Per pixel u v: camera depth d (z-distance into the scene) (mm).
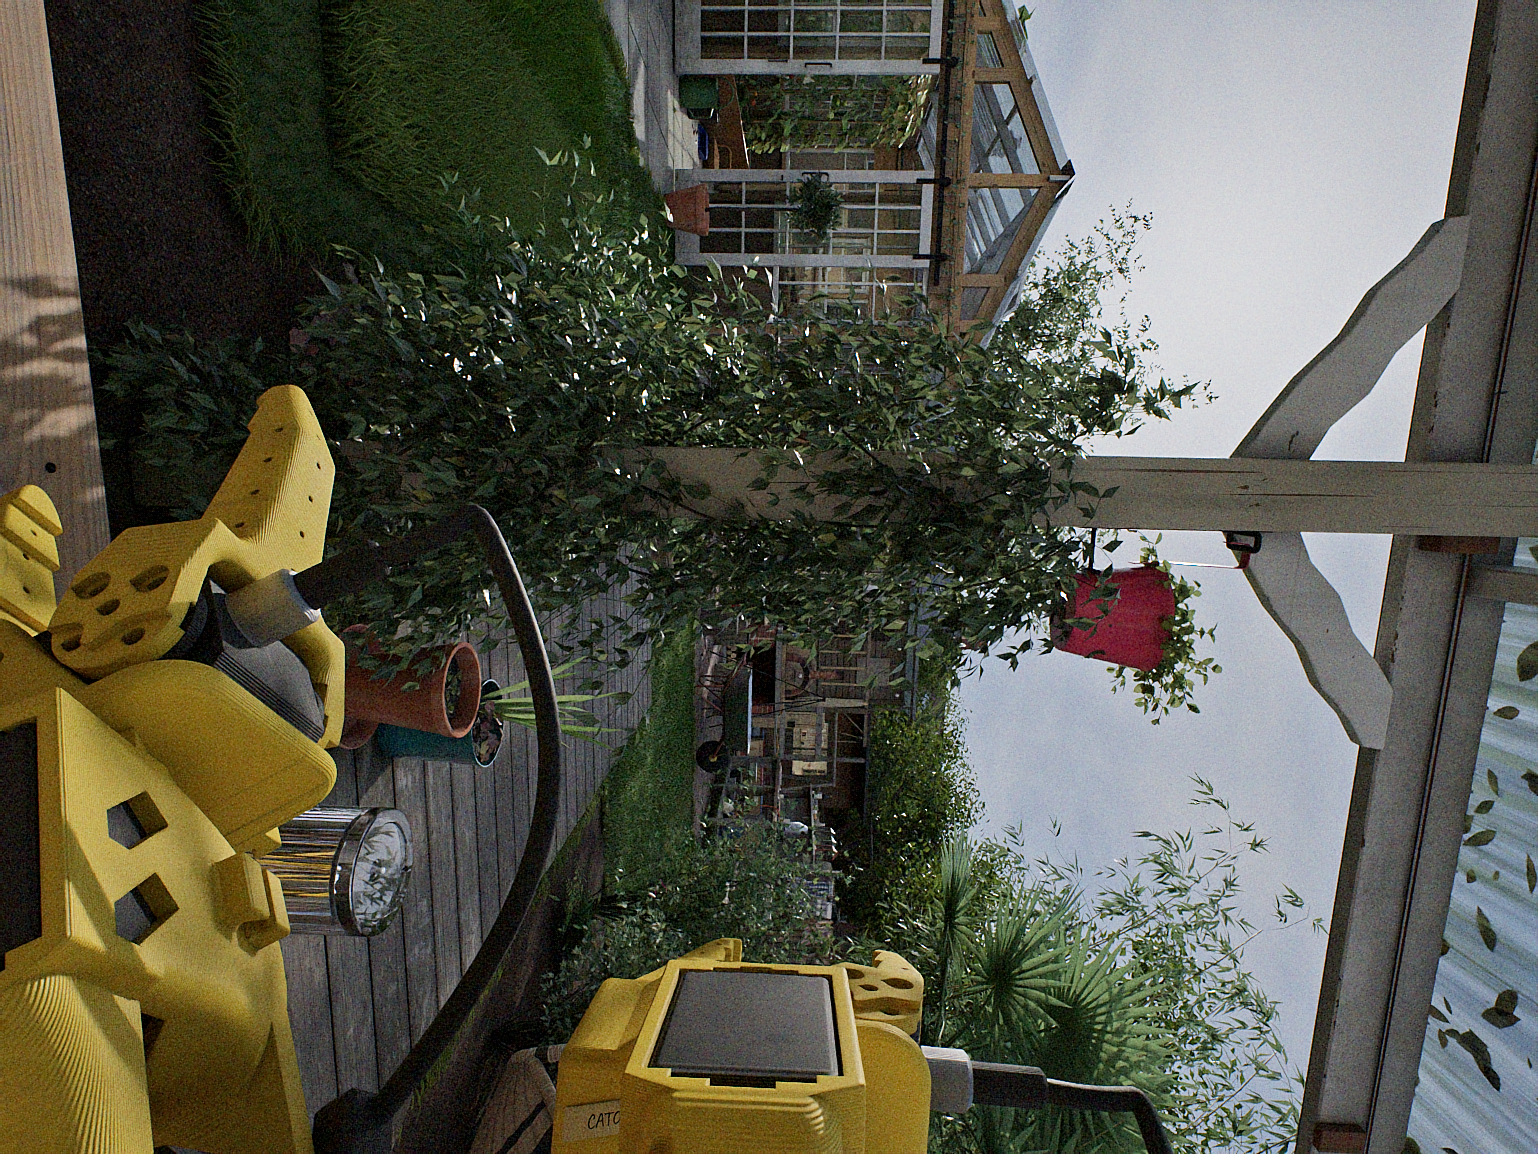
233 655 133
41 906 88
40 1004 84
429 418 1086
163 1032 104
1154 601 1203
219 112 1377
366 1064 1781
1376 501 1179
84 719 108
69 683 119
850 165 13990
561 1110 140
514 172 2670
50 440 621
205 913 116
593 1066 140
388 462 1078
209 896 119
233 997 113
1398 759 1356
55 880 90
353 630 1630
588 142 1783
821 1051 106
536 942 3340
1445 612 1310
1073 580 1178
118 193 1210
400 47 1910
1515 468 1164
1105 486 1190
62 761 99
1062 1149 2791
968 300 8362
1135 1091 158
